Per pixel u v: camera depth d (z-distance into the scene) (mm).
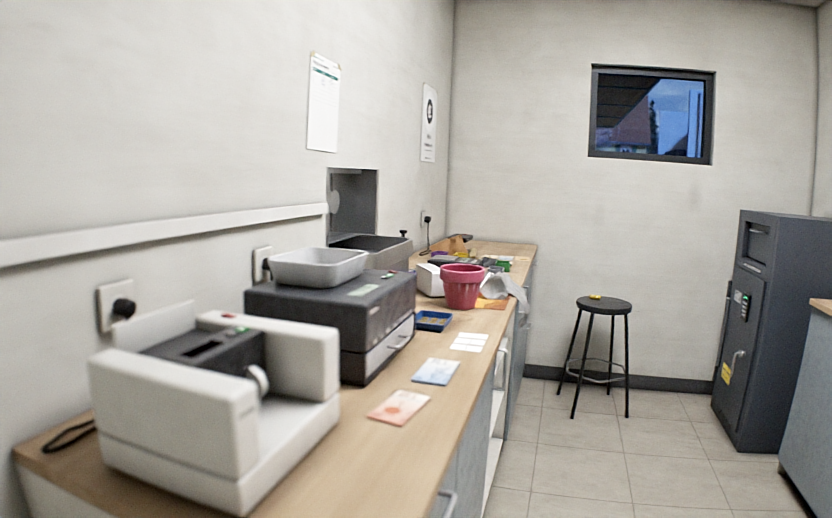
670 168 2973
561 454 2400
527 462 2328
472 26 3174
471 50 3199
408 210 2566
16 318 632
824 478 1615
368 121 1952
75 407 745
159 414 556
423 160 2747
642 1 2865
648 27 2882
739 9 2702
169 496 577
